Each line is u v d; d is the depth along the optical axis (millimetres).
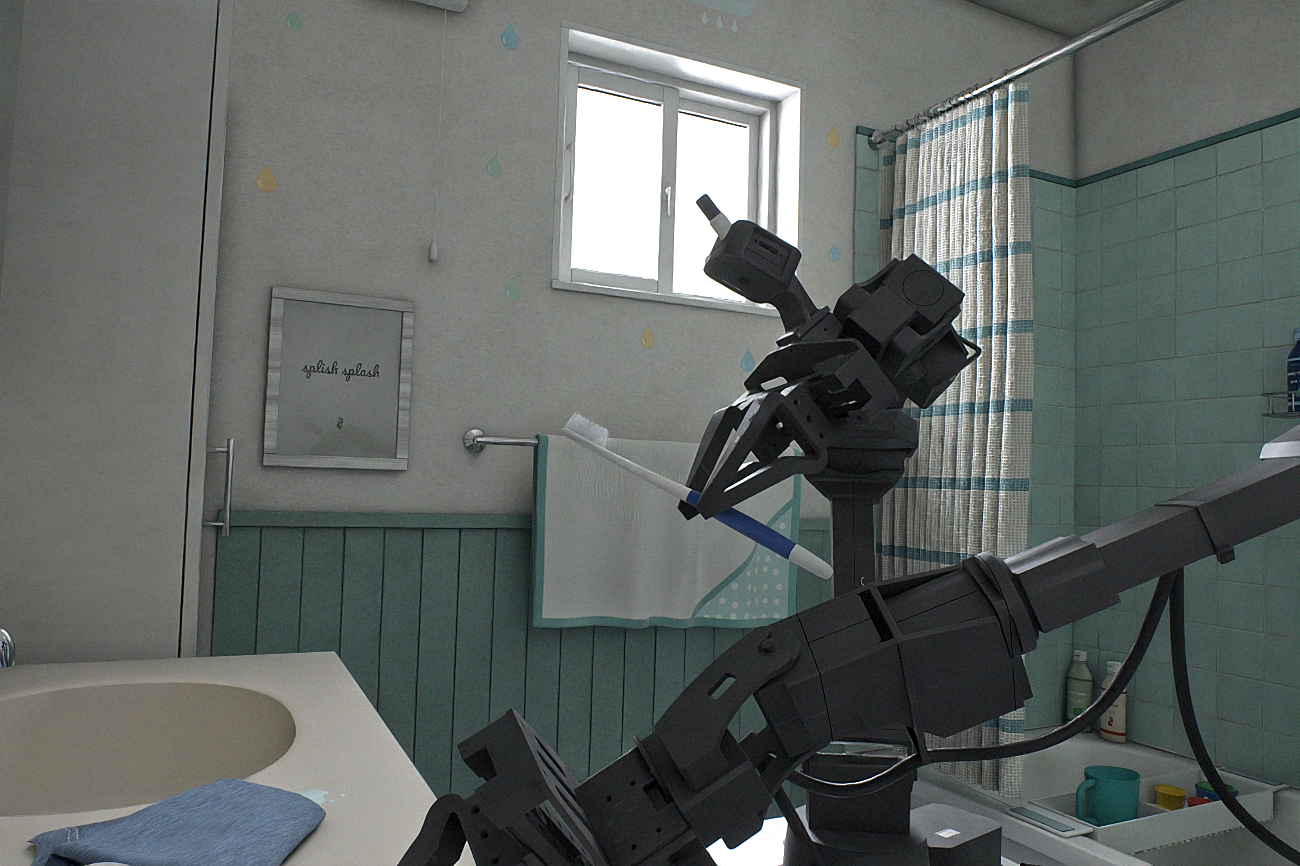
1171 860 2167
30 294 1144
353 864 563
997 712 400
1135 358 2433
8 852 556
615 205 2126
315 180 1723
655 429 2021
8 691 951
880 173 2314
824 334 563
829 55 2266
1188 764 2188
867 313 557
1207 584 2223
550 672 1891
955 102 2043
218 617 1622
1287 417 1999
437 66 1832
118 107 1193
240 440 1652
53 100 1160
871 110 2318
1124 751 2310
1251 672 2115
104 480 1174
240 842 531
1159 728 2314
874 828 801
